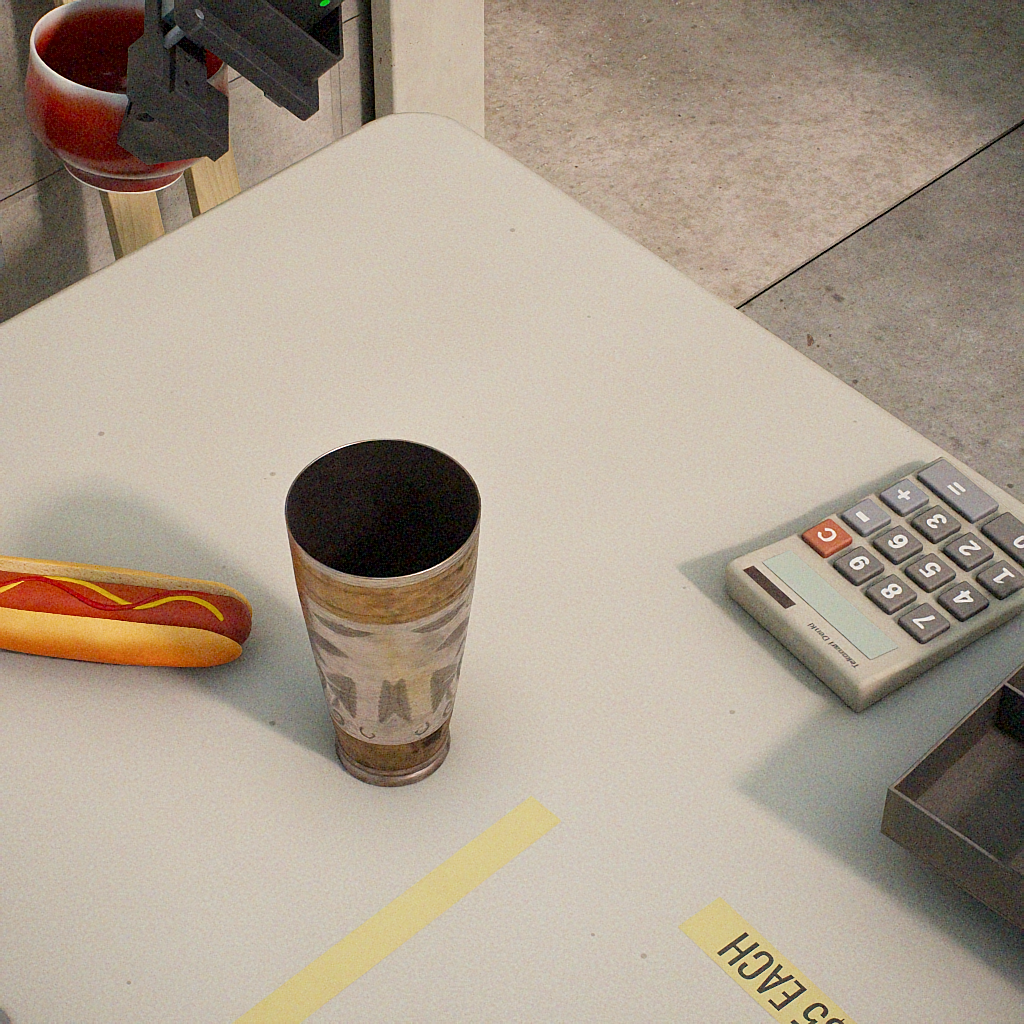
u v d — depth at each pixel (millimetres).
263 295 1384
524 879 1126
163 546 1259
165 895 1119
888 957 1099
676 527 1270
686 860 1133
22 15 1691
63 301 1380
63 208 1811
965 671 1208
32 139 1756
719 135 2676
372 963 1095
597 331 1366
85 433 1312
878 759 1172
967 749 1133
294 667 1207
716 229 2574
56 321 1369
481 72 1994
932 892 1122
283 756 1171
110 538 1262
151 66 999
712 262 2540
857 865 1132
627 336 1364
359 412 1323
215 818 1147
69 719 1185
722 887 1124
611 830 1144
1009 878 1060
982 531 1251
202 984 1088
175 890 1121
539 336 1363
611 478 1292
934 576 1224
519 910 1115
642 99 2717
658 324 1370
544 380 1341
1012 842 1102
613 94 2722
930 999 1085
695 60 2763
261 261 1403
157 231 1767
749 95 2722
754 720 1187
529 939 1104
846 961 1098
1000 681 1204
